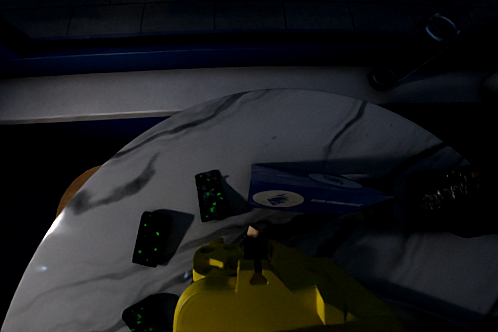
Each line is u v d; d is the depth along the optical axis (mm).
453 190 120
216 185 147
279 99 170
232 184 150
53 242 134
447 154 164
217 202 140
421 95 401
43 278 128
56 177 572
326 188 92
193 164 153
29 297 125
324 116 168
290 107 168
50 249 133
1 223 428
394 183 155
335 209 127
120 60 358
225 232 141
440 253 143
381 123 168
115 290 129
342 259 139
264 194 111
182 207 144
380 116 170
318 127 165
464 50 376
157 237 132
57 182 574
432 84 409
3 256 428
